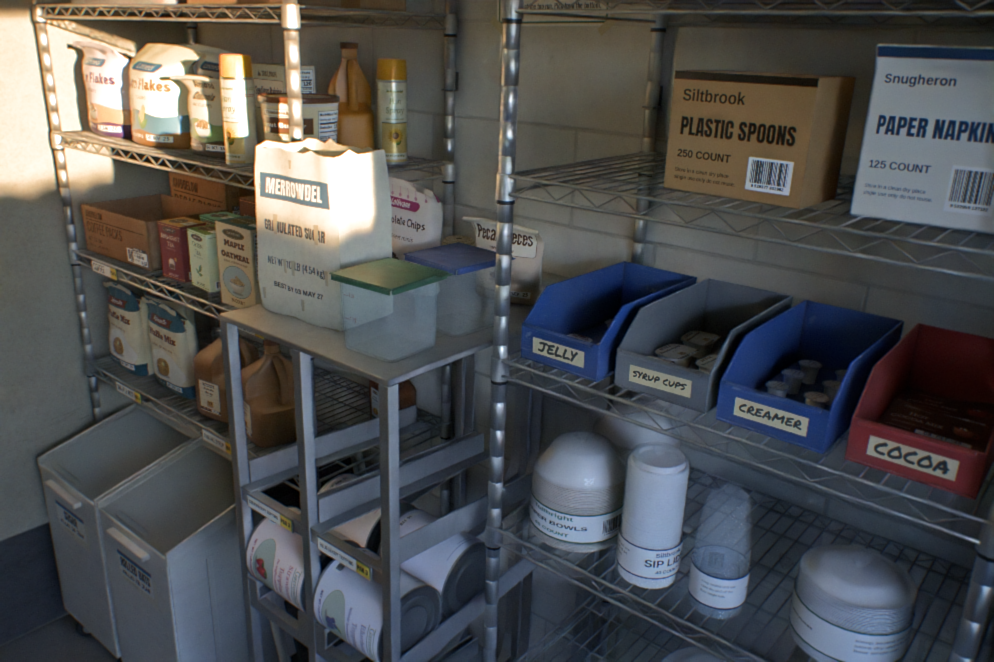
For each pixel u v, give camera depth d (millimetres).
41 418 2411
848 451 1039
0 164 2168
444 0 1812
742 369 1172
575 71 1642
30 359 2347
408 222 1582
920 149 950
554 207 1755
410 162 1882
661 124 1550
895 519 1444
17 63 2142
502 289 1299
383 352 1315
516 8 1158
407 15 1728
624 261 1524
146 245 2088
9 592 2460
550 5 1639
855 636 1105
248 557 1611
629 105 1583
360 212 1374
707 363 1262
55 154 2207
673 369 1163
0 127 2147
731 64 1437
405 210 1581
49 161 2260
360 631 1415
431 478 1665
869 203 998
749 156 1065
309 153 1331
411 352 1319
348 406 2193
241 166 1744
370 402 2062
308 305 1417
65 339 2410
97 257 2234
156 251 2100
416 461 1636
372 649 1402
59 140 2192
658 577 1285
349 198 1350
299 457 1413
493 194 1855
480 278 1596
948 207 950
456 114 1868
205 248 1928
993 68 890
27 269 2282
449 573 1500
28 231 2261
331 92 1883
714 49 1450
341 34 2046
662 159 1459
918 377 1247
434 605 1492
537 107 1721
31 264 2287
